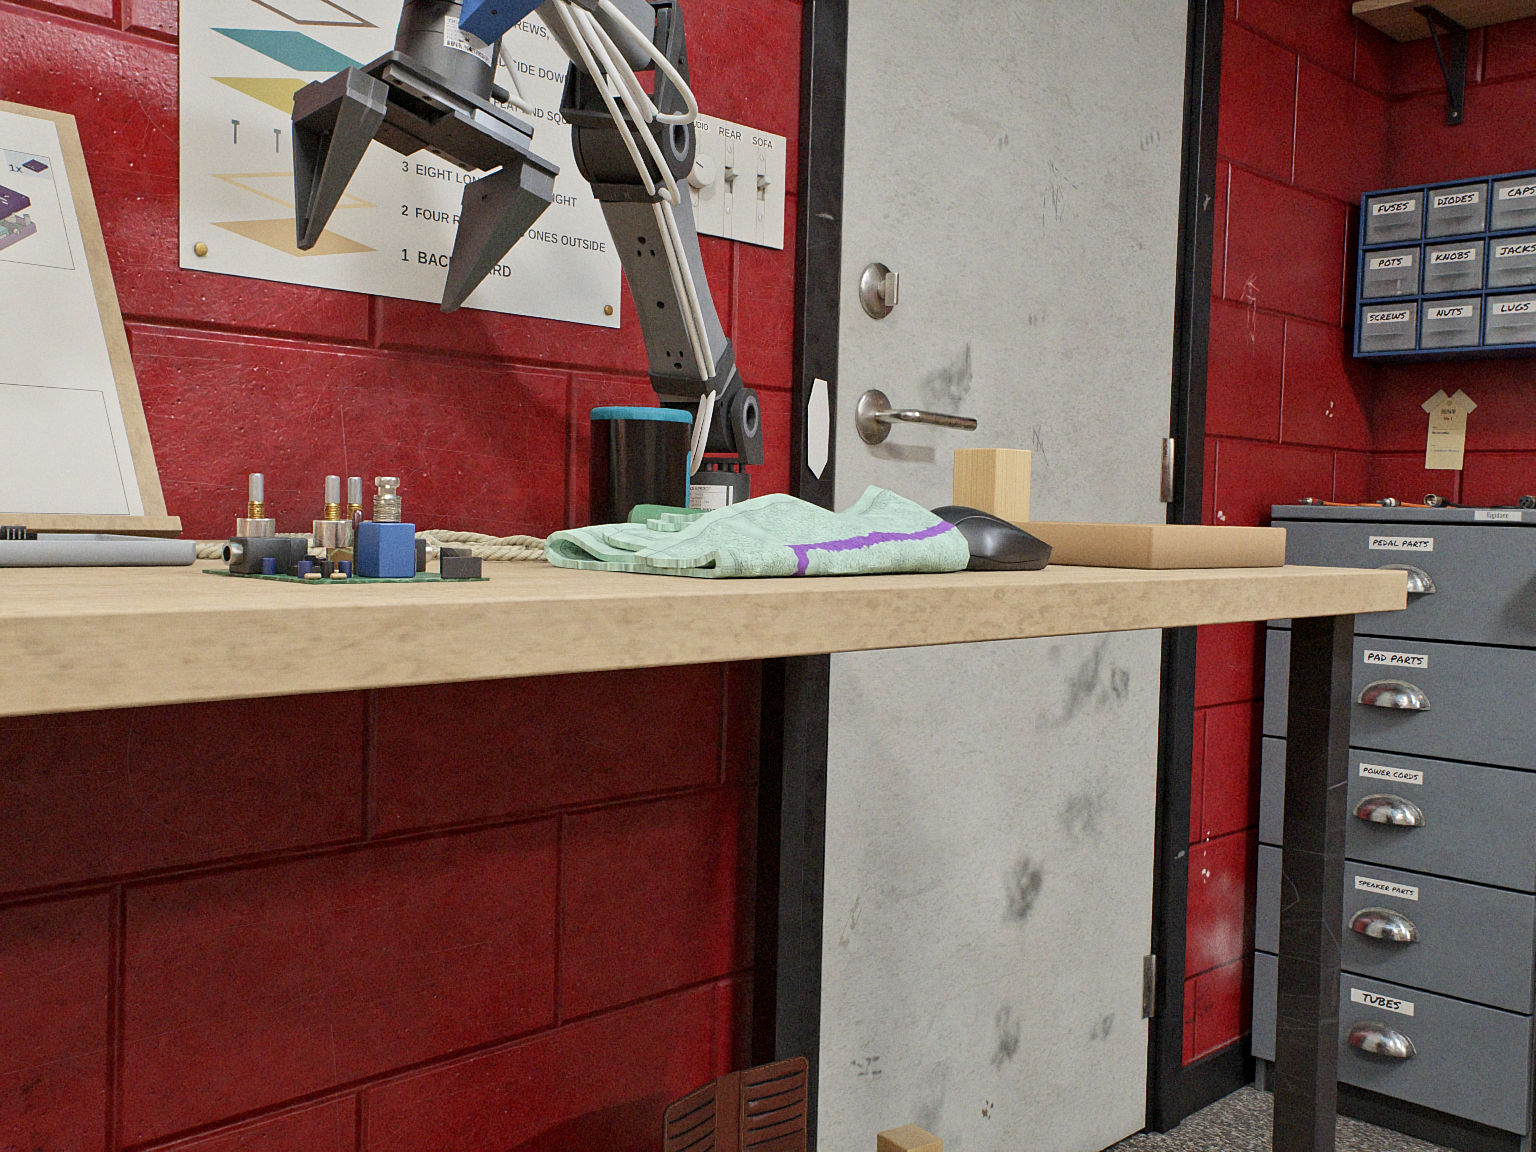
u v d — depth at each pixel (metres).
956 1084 1.870
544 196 0.945
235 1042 1.183
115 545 0.693
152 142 1.102
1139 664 2.136
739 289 1.534
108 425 0.947
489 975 1.353
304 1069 1.227
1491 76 2.521
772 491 1.583
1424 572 2.183
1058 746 1.998
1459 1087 2.165
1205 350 2.193
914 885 1.790
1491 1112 2.136
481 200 0.960
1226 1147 2.178
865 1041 1.739
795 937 1.557
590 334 1.399
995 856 1.907
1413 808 2.199
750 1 1.525
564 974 1.415
